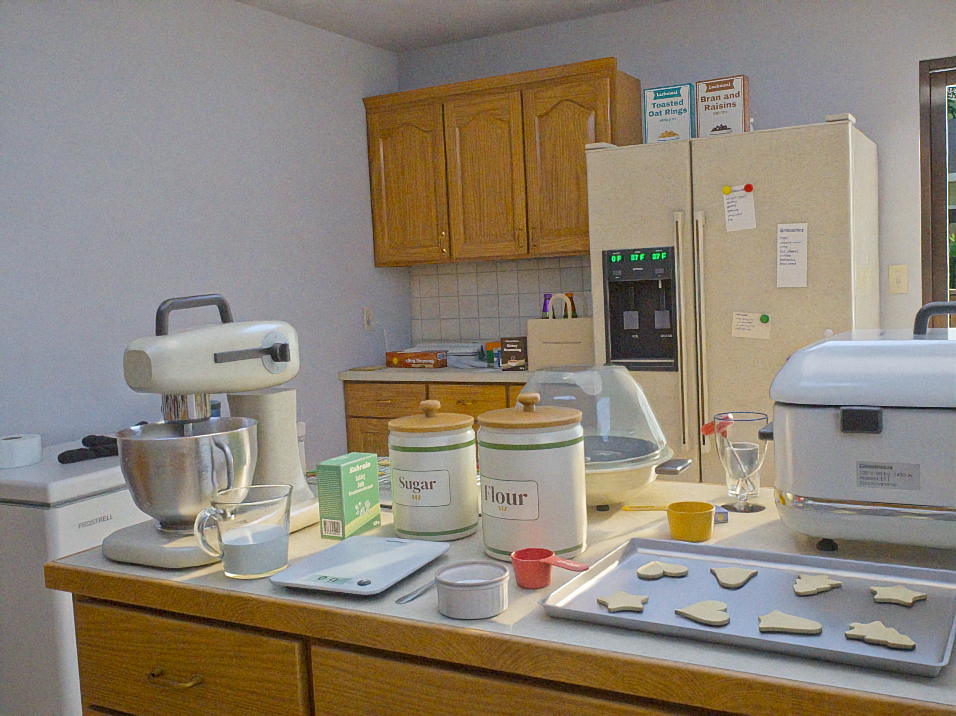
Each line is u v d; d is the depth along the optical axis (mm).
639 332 3534
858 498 1224
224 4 3674
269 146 3895
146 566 1382
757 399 3239
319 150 4178
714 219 3251
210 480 1388
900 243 3684
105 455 2643
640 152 3356
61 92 3039
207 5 3596
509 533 1303
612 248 3441
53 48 3014
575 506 1314
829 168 3056
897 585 1123
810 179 3087
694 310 3326
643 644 1005
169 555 1345
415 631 1100
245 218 3771
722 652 974
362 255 4454
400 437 1435
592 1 3976
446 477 1422
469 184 4220
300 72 4068
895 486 1200
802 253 3115
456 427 1428
